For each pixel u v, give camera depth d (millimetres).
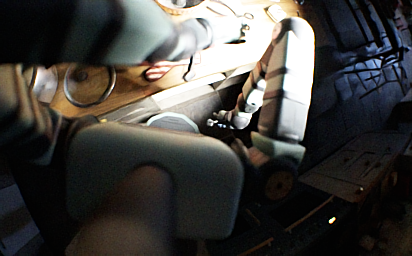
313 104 1854
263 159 285
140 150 216
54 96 551
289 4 762
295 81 274
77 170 192
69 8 66
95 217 73
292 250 840
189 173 223
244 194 268
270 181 270
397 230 800
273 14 698
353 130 2027
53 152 211
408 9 2765
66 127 234
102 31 100
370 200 934
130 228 71
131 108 873
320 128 1879
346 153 1640
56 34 73
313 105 1854
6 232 689
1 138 92
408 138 1131
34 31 59
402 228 769
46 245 1130
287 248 870
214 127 1618
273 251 892
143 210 90
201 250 1158
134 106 858
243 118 510
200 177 225
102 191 199
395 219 916
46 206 1273
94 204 196
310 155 1851
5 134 94
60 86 556
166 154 222
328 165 1612
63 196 1325
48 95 499
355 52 2073
